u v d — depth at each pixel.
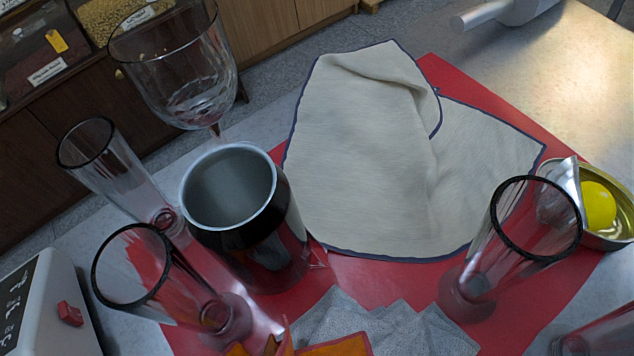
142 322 0.276
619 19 1.772
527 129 0.336
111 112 1.262
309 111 0.370
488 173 0.313
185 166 0.360
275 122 0.378
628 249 0.259
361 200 0.313
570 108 0.347
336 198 0.317
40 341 0.189
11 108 1.004
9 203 1.200
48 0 1.035
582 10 0.441
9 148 1.079
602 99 0.349
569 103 0.350
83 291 0.296
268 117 0.384
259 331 0.263
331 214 0.309
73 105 1.147
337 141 0.350
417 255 0.279
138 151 1.455
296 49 1.847
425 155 0.305
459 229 0.288
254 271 0.221
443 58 0.406
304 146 0.353
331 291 0.267
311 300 0.272
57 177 1.278
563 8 0.445
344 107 0.364
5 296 0.232
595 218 0.256
